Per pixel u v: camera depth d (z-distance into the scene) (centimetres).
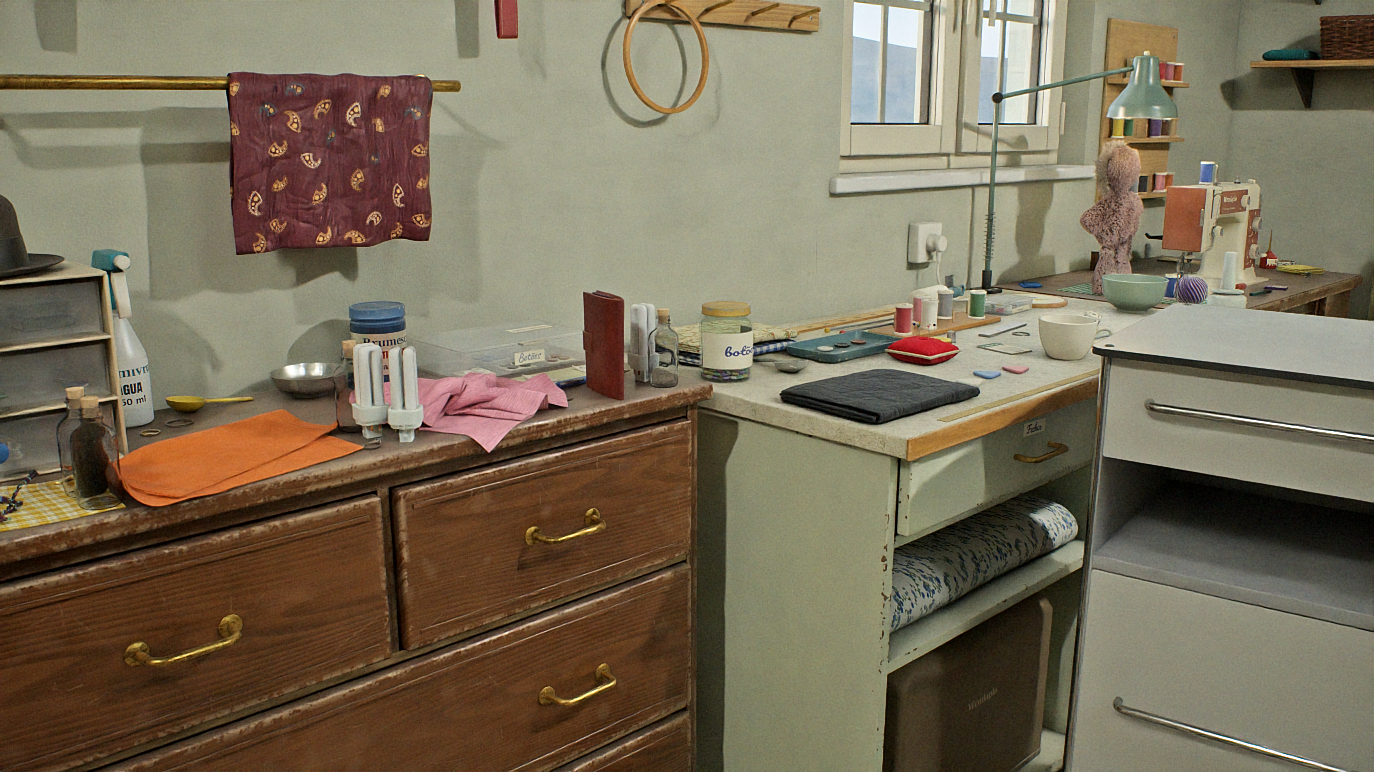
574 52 172.8
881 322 217.8
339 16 145.9
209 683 109.2
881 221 233.2
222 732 111.4
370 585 120.1
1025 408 157.6
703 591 172.7
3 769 97.0
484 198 166.1
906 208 238.5
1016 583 176.6
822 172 217.7
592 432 140.2
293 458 115.7
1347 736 128.4
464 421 130.6
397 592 125.0
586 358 146.7
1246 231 273.6
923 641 157.0
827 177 219.0
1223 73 340.2
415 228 149.2
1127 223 247.7
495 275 169.8
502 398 133.1
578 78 174.2
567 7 170.5
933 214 245.7
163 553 104.0
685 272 197.0
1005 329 208.0
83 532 98.1
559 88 172.0
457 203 163.1
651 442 145.4
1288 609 129.9
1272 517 156.1
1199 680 137.7
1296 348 135.8
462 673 130.6
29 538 95.1
